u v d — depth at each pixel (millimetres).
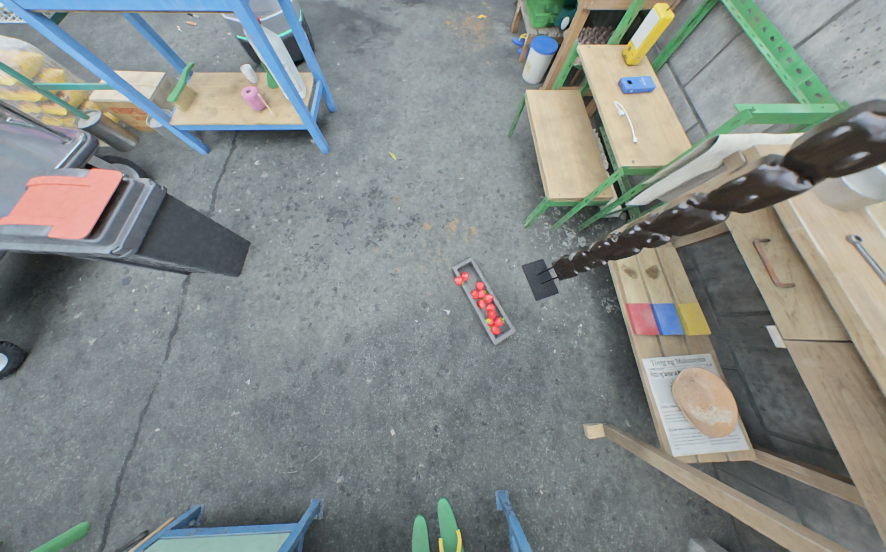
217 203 1167
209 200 1172
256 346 948
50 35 751
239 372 916
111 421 854
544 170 943
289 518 773
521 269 1080
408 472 820
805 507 634
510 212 1181
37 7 691
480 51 1603
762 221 448
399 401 893
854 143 263
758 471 725
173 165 1239
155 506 777
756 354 725
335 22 1682
